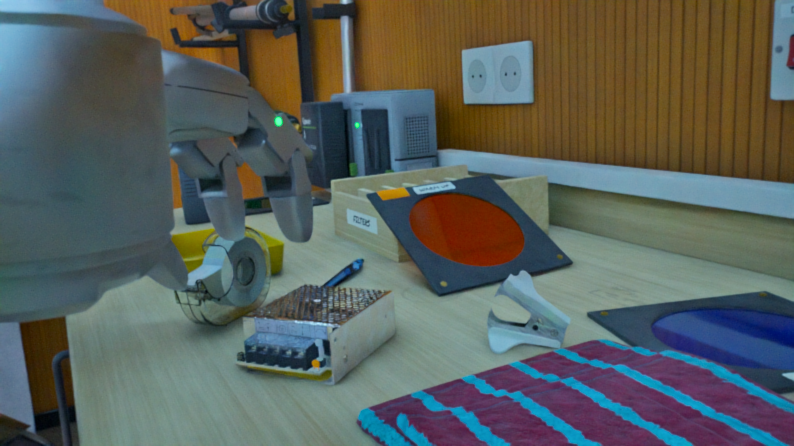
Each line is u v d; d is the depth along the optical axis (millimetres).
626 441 339
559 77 906
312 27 1678
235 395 455
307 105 1225
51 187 143
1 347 2064
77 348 563
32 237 145
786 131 641
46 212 144
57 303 157
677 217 726
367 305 507
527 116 976
